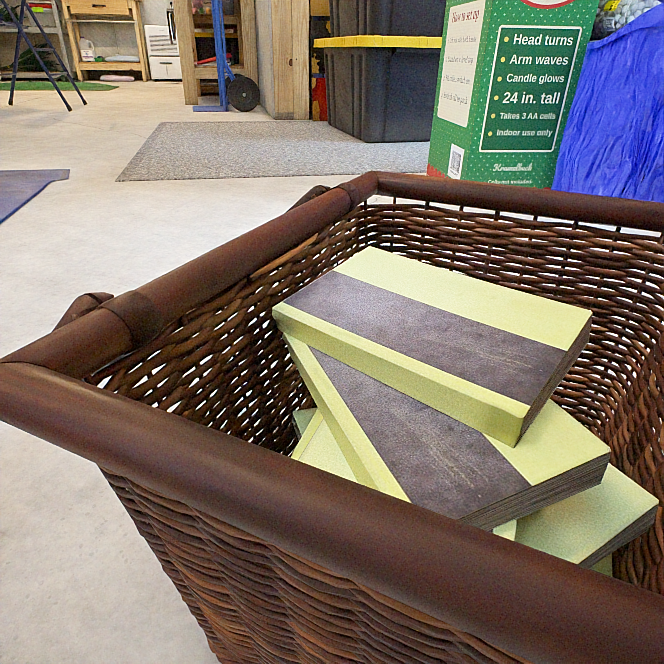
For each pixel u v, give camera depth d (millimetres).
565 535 245
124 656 304
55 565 357
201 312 270
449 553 111
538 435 233
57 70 5670
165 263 865
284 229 322
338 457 251
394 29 1886
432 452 229
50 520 391
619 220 388
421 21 1897
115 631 317
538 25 1058
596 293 417
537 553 111
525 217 1142
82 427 151
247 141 2049
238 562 177
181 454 138
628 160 1058
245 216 1118
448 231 455
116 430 147
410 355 262
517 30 1059
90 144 1931
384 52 1863
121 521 391
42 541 374
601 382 434
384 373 267
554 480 215
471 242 451
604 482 268
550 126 1168
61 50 5775
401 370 257
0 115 2714
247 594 199
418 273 335
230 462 134
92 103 3384
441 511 202
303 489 126
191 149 1865
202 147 1907
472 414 237
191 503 139
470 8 1140
